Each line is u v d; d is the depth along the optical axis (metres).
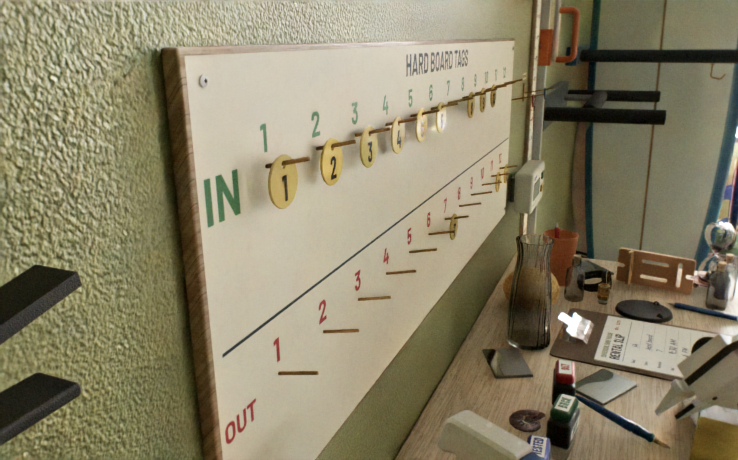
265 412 0.489
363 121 0.608
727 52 2.042
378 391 0.773
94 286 0.334
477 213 1.125
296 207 0.501
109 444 0.357
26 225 0.292
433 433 0.908
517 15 1.357
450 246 0.970
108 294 0.344
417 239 0.809
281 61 0.457
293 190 0.464
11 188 0.283
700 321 1.249
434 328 0.988
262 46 0.434
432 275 0.893
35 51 0.287
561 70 2.230
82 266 0.325
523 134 1.599
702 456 0.798
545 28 1.582
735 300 1.345
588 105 1.691
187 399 0.419
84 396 0.336
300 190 0.504
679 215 2.422
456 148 0.942
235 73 0.407
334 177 0.526
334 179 0.527
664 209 2.451
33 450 0.309
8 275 0.286
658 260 1.398
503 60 1.197
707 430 0.850
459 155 0.963
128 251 0.355
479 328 1.234
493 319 1.272
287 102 0.471
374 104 0.629
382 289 0.707
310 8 0.518
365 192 0.631
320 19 0.536
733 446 0.816
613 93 2.158
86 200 0.323
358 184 0.612
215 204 0.402
